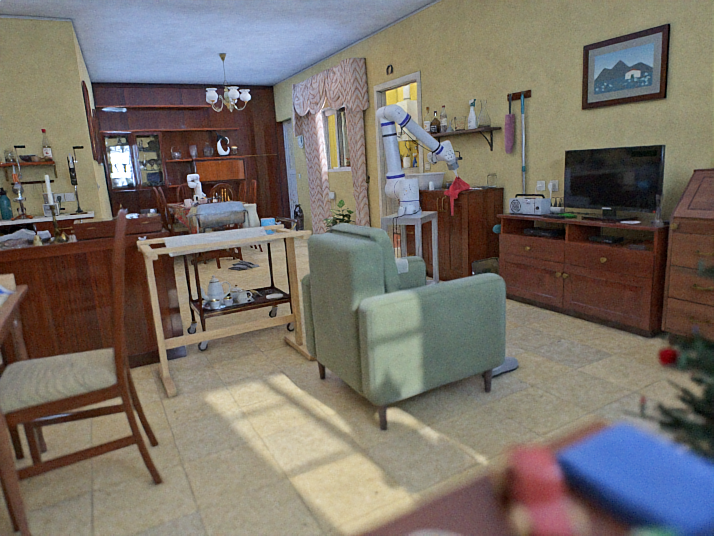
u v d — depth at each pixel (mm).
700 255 2571
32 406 1568
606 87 3315
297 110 7410
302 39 5862
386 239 2074
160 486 1805
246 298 3398
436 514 500
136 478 1861
